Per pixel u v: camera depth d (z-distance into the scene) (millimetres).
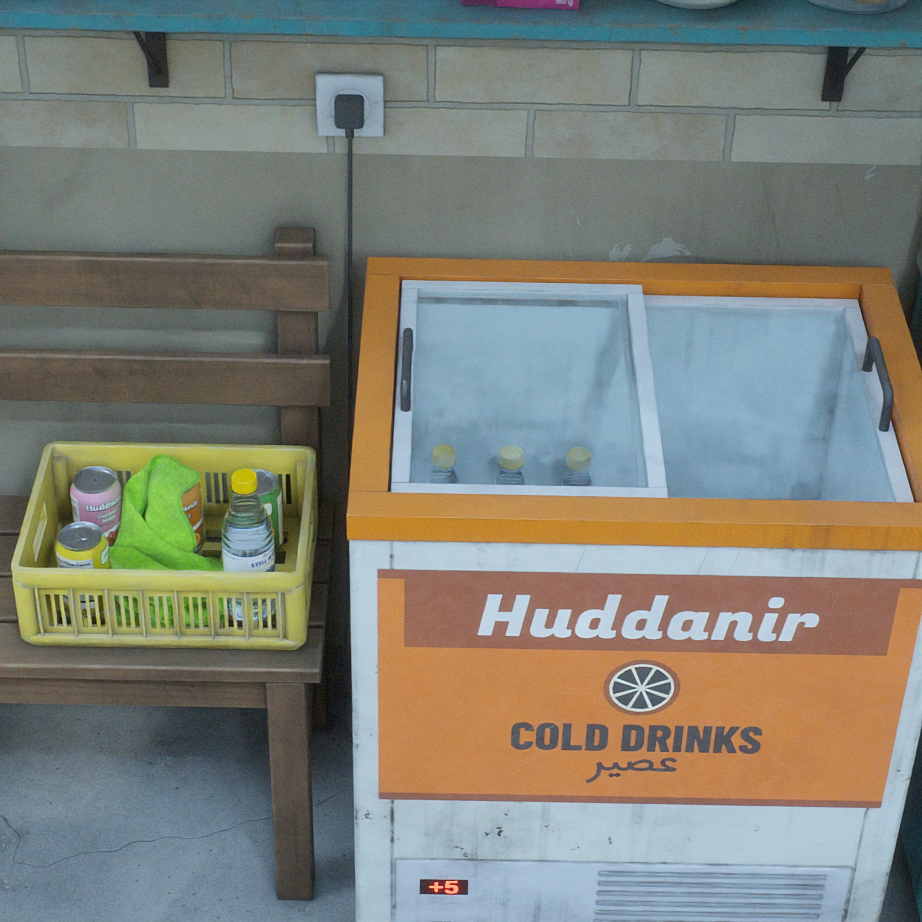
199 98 2491
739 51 2450
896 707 2301
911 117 2504
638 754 2348
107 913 2763
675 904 2498
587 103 2493
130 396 2651
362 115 2469
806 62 2459
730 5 2226
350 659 3061
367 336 2404
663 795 2390
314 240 2551
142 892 2794
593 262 2550
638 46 2447
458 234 2608
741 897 2489
